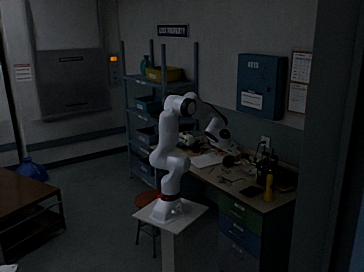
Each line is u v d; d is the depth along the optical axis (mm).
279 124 2552
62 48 4177
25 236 2801
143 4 3866
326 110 588
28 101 4119
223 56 2919
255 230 2098
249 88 2595
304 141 640
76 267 2671
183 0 3230
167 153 1909
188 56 3344
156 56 3858
